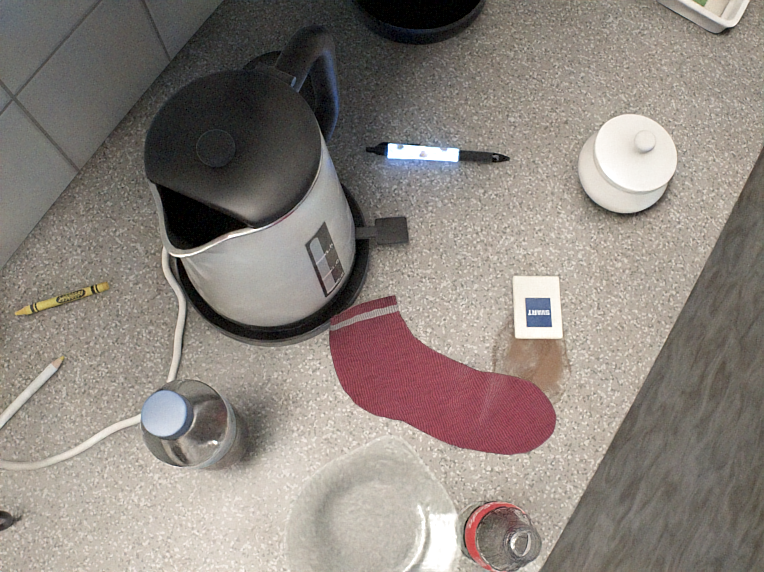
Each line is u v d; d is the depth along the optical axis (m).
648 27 0.736
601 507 1.481
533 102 0.708
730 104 0.714
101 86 0.635
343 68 0.714
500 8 0.738
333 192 0.502
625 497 1.487
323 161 0.464
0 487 0.597
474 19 0.728
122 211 0.668
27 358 0.628
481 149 0.693
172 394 0.418
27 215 0.642
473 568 0.589
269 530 0.594
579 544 1.460
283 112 0.452
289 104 0.455
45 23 0.528
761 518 1.479
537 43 0.727
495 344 0.641
